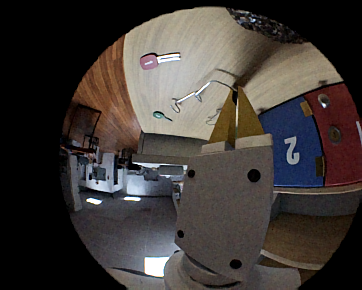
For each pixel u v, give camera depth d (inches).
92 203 60.78
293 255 2.74
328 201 4.98
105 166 124.12
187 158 14.11
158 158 11.95
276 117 5.35
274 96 4.41
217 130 3.51
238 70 3.08
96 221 34.29
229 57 2.36
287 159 4.75
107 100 20.46
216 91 4.77
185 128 9.92
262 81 3.48
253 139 2.34
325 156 2.41
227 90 4.64
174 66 2.69
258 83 3.71
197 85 4.23
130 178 201.81
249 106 3.00
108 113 30.17
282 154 5.10
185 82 3.90
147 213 127.69
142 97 4.22
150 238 66.61
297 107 3.73
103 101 18.90
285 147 4.90
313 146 3.14
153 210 146.42
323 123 2.30
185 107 6.27
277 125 5.36
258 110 6.35
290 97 3.95
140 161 10.58
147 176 242.13
